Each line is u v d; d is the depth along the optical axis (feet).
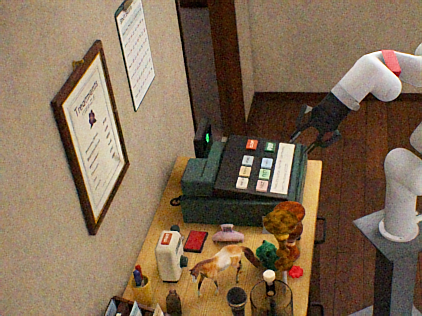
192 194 6.750
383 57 5.769
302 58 12.931
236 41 11.430
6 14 4.075
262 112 13.292
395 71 5.688
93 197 5.382
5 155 4.110
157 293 6.193
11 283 4.225
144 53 6.620
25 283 4.404
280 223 5.467
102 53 5.456
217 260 5.907
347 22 12.298
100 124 5.494
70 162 4.982
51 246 4.763
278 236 5.553
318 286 8.338
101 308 5.733
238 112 12.311
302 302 5.911
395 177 6.571
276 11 12.446
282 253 5.654
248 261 6.400
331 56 12.781
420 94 12.872
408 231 6.994
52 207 4.761
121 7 5.969
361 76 5.398
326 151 11.985
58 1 4.762
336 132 5.651
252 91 13.316
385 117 12.661
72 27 5.003
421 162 6.426
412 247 6.918
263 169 6.863
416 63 5.808
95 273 5.579
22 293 4.368
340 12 12.208
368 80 5.398
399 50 12.428
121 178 5.972
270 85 13.441
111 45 5.789
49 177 4.702
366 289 9.253
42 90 4.562
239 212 6.704
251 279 6.205
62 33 4.840
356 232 10.199
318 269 8.232
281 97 13.538
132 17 6.248
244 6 12.156
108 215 5.832
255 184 6.699
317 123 5.635
